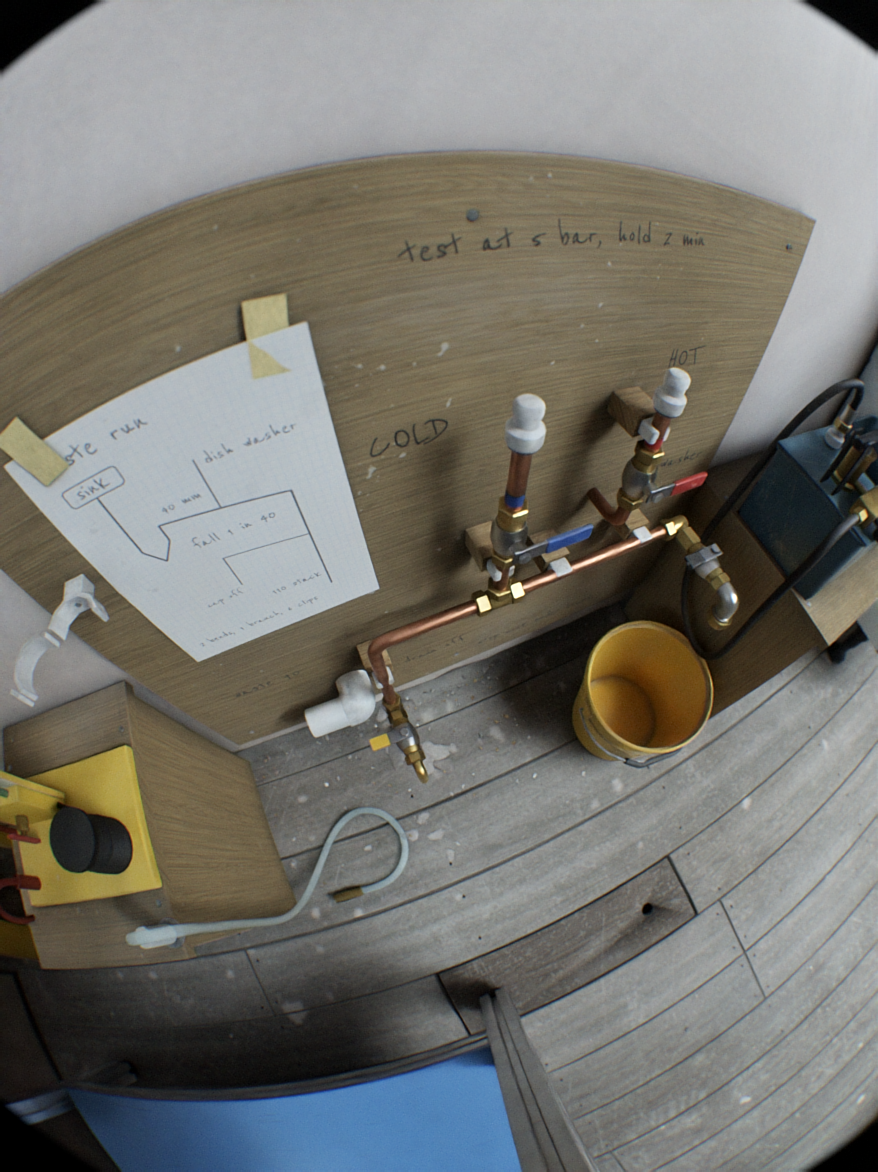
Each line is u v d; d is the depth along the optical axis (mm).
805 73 119
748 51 115
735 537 580
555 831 719
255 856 590
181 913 327
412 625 470
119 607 333
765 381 489
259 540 351
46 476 210
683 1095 403
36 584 267
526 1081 269
